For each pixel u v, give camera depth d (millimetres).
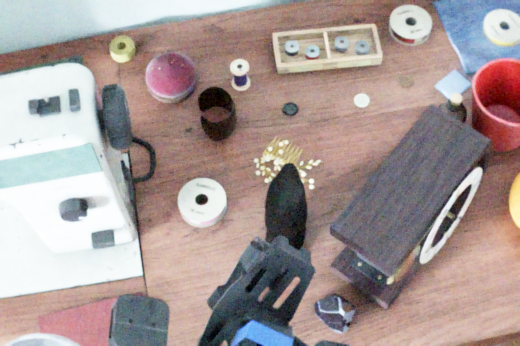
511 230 1141
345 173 1188
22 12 1245
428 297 1103
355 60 1252
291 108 1235
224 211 1165
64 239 1104
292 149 1206
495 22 1281
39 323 1096
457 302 1098
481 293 1102
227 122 1181
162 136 1222
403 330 1084
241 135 1219
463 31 1290
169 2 1291
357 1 1323
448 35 1286
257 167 1194
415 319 1090
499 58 1266
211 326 824
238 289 804
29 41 1306
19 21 1261
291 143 1210
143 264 1136
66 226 1073
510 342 1231
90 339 1085
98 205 1040
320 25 1303
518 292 1101
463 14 1305
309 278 796
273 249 792
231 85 1258
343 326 1073
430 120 1075
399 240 999
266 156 1191
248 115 1234
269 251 801
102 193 1016
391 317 1092
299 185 1038
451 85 1241
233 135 1220
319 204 1168
